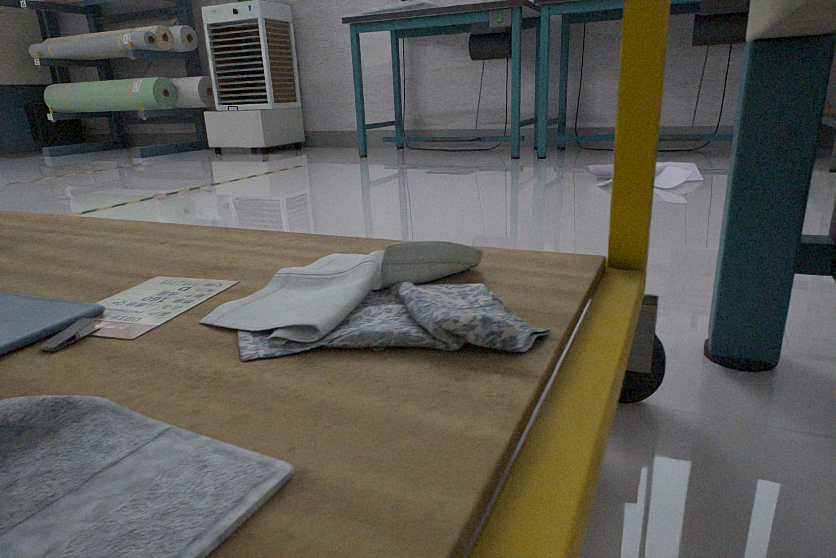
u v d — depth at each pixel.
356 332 0.409
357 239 0.726
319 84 4.094
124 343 0.439
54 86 4.444
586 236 1.426
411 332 0.405
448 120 3.776
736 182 0.673
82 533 0.240
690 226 1.481
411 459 0.286
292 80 4.055
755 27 0.582
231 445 0.296
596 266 0.577
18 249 0.748
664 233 1.423
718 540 0.467
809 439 0.592
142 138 4.977
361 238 0.730
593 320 0.483
